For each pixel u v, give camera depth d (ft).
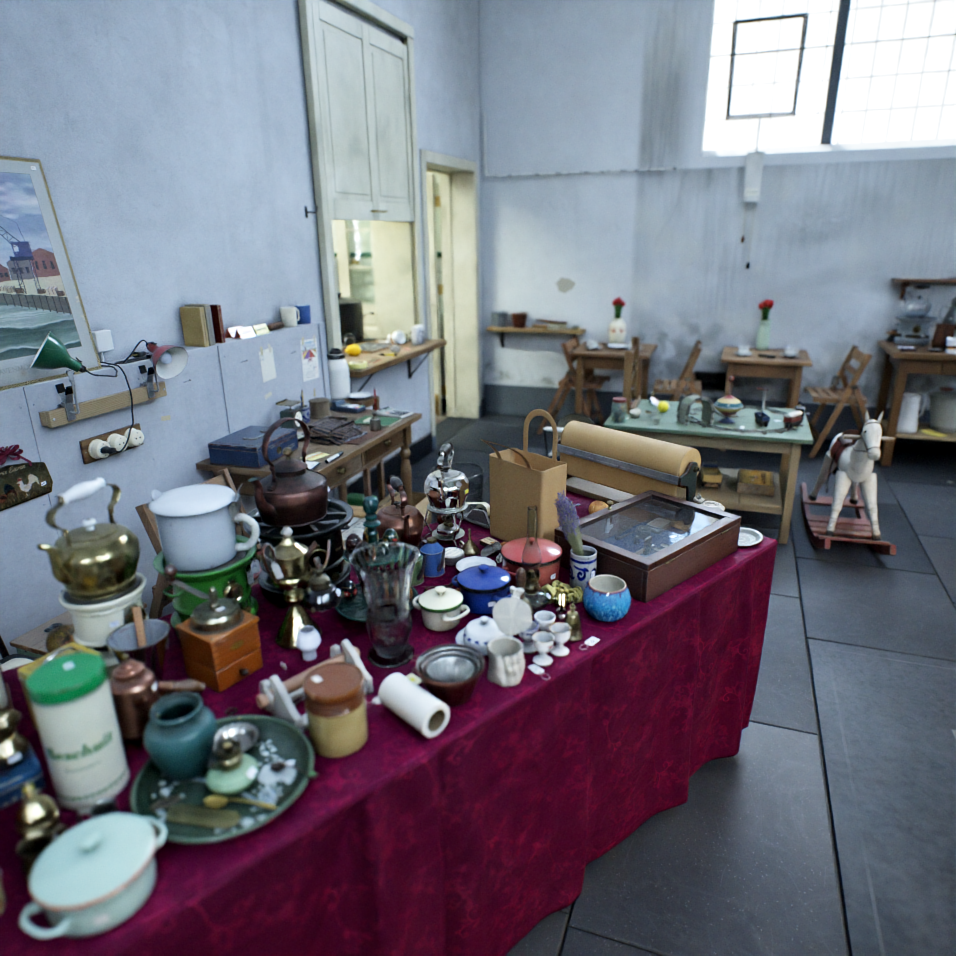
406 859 4.387
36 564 7.677
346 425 10.835
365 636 5.491
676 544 6.160
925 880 6.202
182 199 9.621
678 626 6.072
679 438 12.912
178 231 9.612
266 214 11.316
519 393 21.699
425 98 16.197
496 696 4.760
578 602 5.919
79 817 3.675
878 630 10.055
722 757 7.365
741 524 13.722
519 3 18.260
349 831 4.068
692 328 19.361
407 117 15.209
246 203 10.843
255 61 10.709
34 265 7.545
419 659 4.756
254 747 4.259
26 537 7.534
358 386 14.650
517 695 4.768
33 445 7.501
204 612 4.843
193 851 3.594
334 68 12.481
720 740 7.312
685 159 18.103
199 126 9.776
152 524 7.890
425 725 4.292
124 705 4.213
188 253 9.824
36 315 7.551
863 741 7.888
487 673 5.009
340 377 12.954
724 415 13.521
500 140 19.506
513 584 6.124
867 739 7.917
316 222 12.639
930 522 13.692
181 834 3.647
